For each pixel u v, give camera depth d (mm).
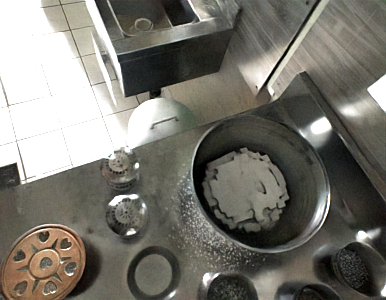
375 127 478
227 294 478
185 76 873
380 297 476
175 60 784
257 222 513
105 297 459
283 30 602
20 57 1648
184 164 569
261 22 659
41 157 1429
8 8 1776
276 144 557
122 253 488
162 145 579
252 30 699
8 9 1773
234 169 548
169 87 1546
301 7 540
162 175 554
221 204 515
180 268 451
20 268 391
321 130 562
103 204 517
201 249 508
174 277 468
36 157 1426
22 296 378
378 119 469
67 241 412
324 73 538
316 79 561
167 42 705
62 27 1776
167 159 569
